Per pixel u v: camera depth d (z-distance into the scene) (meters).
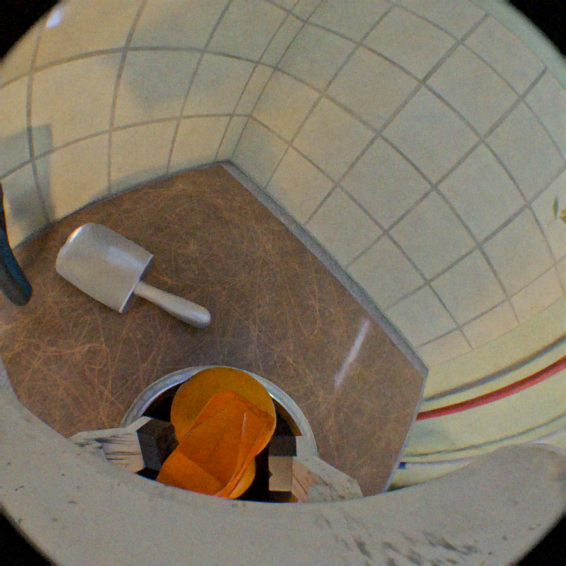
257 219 0.385
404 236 0.331
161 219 0.294
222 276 0.298
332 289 0.384
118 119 0.182
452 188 0.248
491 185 0.207
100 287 0.205
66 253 0.197
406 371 0.375
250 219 0.377
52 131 0.113
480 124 0.172
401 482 0.777
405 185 0.290
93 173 0.214
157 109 0.216
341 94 0.263
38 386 0.121
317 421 0.256
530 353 0.246
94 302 0.199
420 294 0.359
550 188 0.137
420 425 0.512
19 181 0.111
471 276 0.287
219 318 0.268
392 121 0.248
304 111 0.310
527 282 0.220
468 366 0.352
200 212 0.334
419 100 0.207
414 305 0.376
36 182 0.137
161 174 0.331
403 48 0.166
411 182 0.282
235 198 0.387
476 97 0.152
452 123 0.198
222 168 0.416
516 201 0.189
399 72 0.196
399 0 0.101
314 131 0.322
